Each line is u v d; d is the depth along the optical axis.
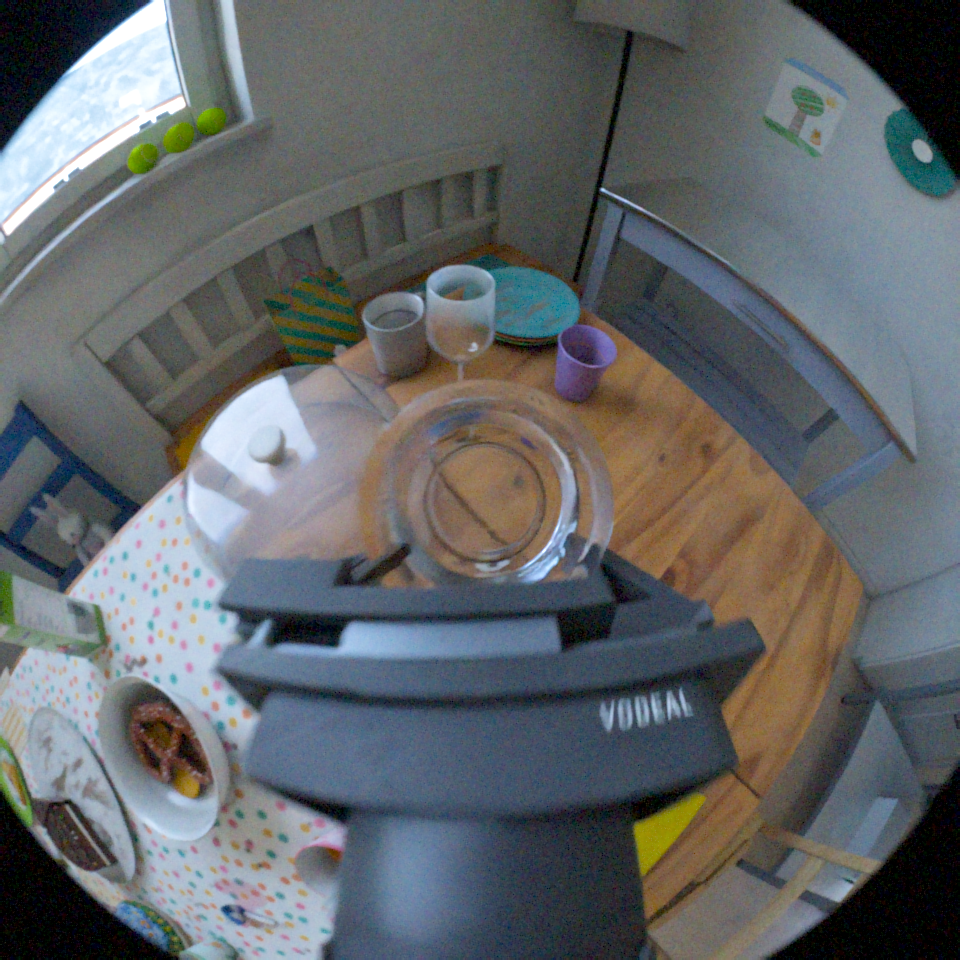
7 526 0.438
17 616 0.167
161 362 0.677
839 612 0.358
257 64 0.314
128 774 0.201
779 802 0.681
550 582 0.070
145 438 0.763
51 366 0.420
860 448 0.876
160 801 0.205
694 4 0.281
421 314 0.439
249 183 0.537
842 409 0.450
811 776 0.701
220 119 0.383
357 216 0.800
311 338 0.779
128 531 0.391
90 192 0.329
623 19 0.354
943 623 0.463
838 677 0.888
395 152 0.705
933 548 0.638
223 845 0.217
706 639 0.052
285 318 0.690
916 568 0.738
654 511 0.433
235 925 0.130
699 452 0.474
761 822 0.396
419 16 0.378
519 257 1.141
